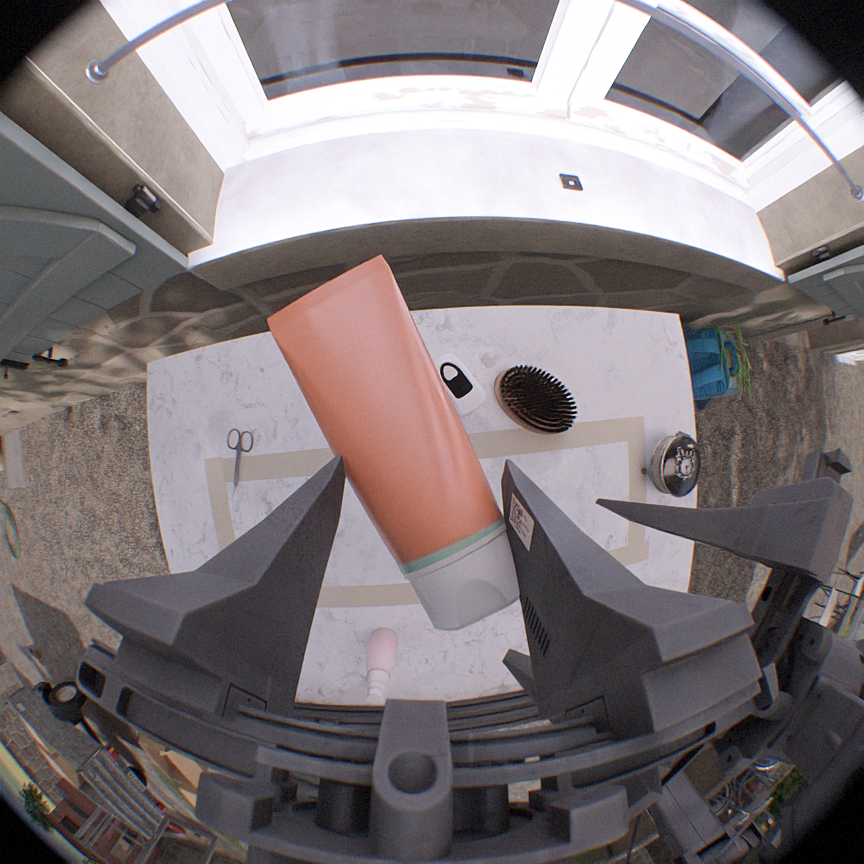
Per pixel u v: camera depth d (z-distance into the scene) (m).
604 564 0.065
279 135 0.420
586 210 0.468
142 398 1.216
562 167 0.454
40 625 1.190
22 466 1.182
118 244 0.269
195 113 0.280
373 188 0.454
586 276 0.789
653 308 1.013
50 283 0.240
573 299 0.969
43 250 0.176
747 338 1.284
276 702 0.061
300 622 0.079
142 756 1.224
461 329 0.402
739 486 1.290
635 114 0.371
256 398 0.397
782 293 0.639
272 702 0.059
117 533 1.218
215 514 0.397
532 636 0.081
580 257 0.681
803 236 0.334
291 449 0.399
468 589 0.091
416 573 0.096
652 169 0.459
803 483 0.058
